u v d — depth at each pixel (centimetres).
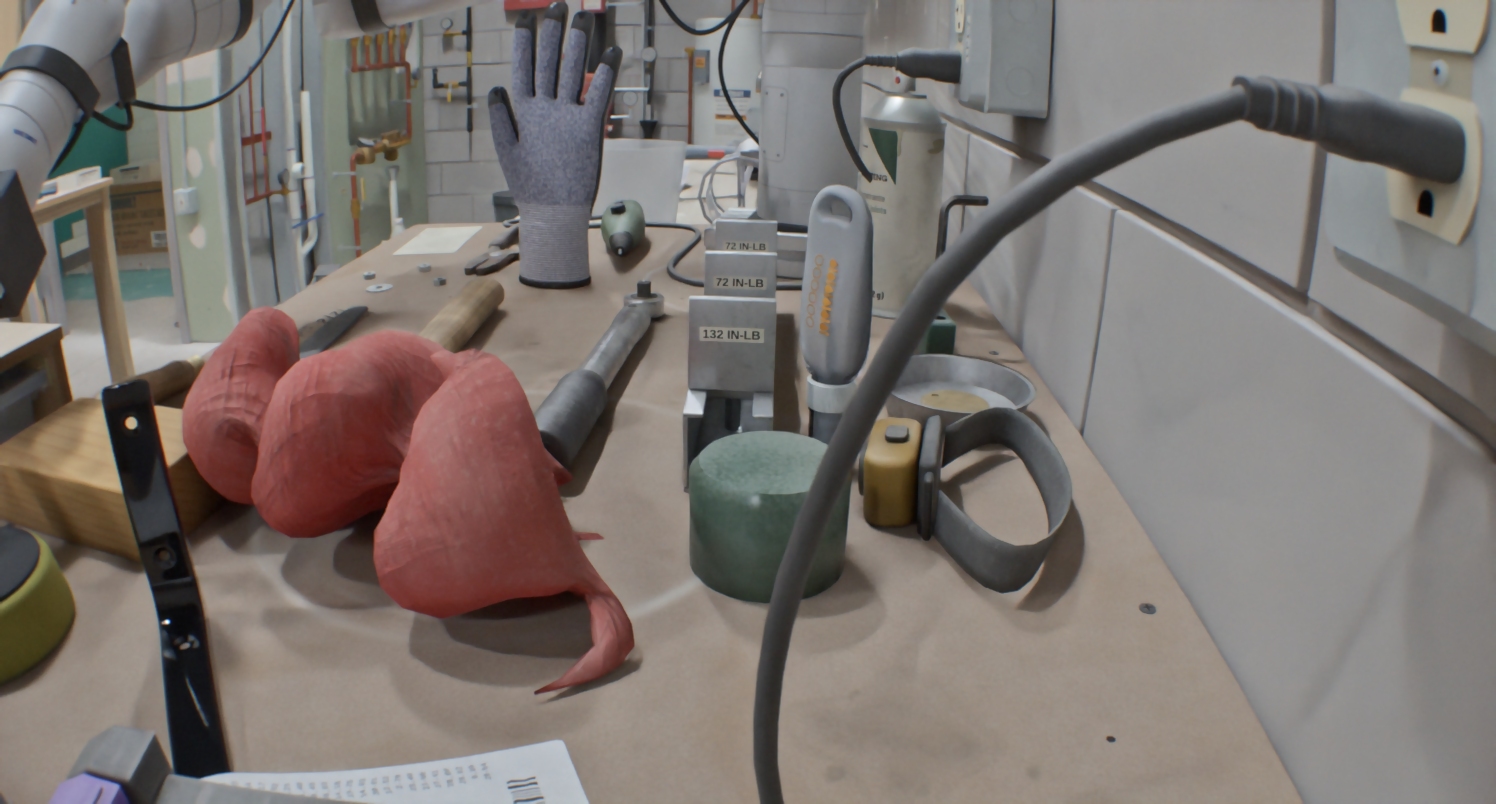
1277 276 28.7
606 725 28.0
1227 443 32.5
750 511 33.3
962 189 86.7
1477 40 10.8
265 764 24.4
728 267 51.2
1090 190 52.1
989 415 46.2
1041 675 30.3
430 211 539.0
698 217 147.8
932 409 47.9
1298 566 26.2
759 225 59.7
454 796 24.3
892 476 38.9
